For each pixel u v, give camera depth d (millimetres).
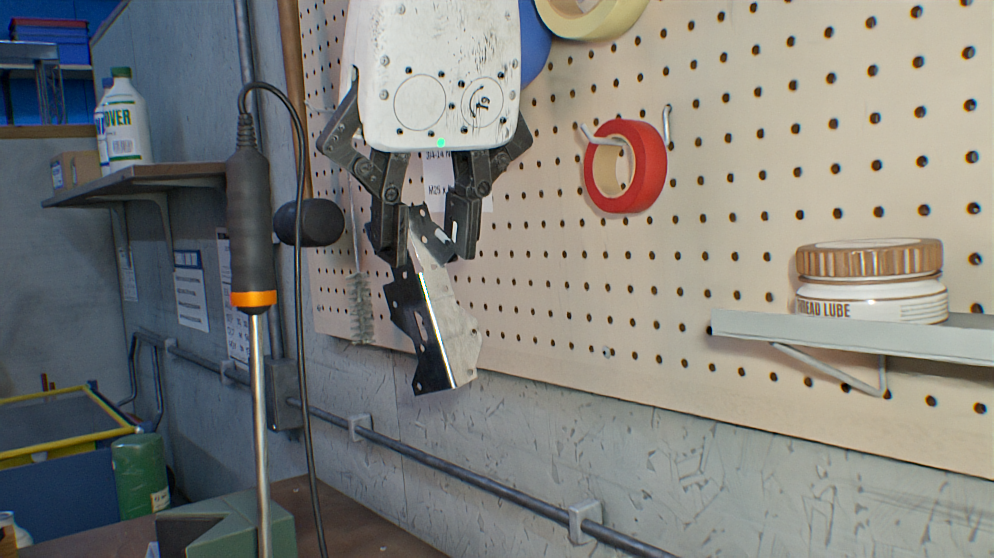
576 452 759
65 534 1477
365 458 1151
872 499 517
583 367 695
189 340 1884
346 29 475
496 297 790
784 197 514
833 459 537
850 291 394
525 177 730
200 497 1972
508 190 754
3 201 2357
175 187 1754
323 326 1152
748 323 415
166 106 1810
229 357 1631
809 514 557
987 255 420
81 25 3955
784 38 501
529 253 744
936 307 389
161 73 1813
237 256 556
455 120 487
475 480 857
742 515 605
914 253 385
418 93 468
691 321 589
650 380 631
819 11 480
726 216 553
